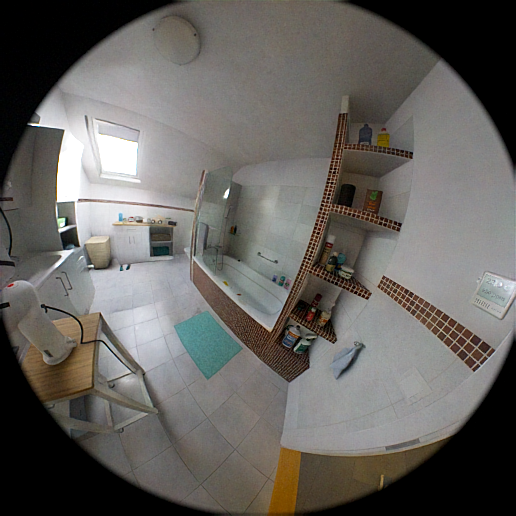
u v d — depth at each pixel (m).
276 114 0.648
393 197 0.372
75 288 0.337
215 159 1.599
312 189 1.234
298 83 0.330
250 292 1.862
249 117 0.728
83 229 0.785
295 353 0.727
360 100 0.289
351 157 0.450
